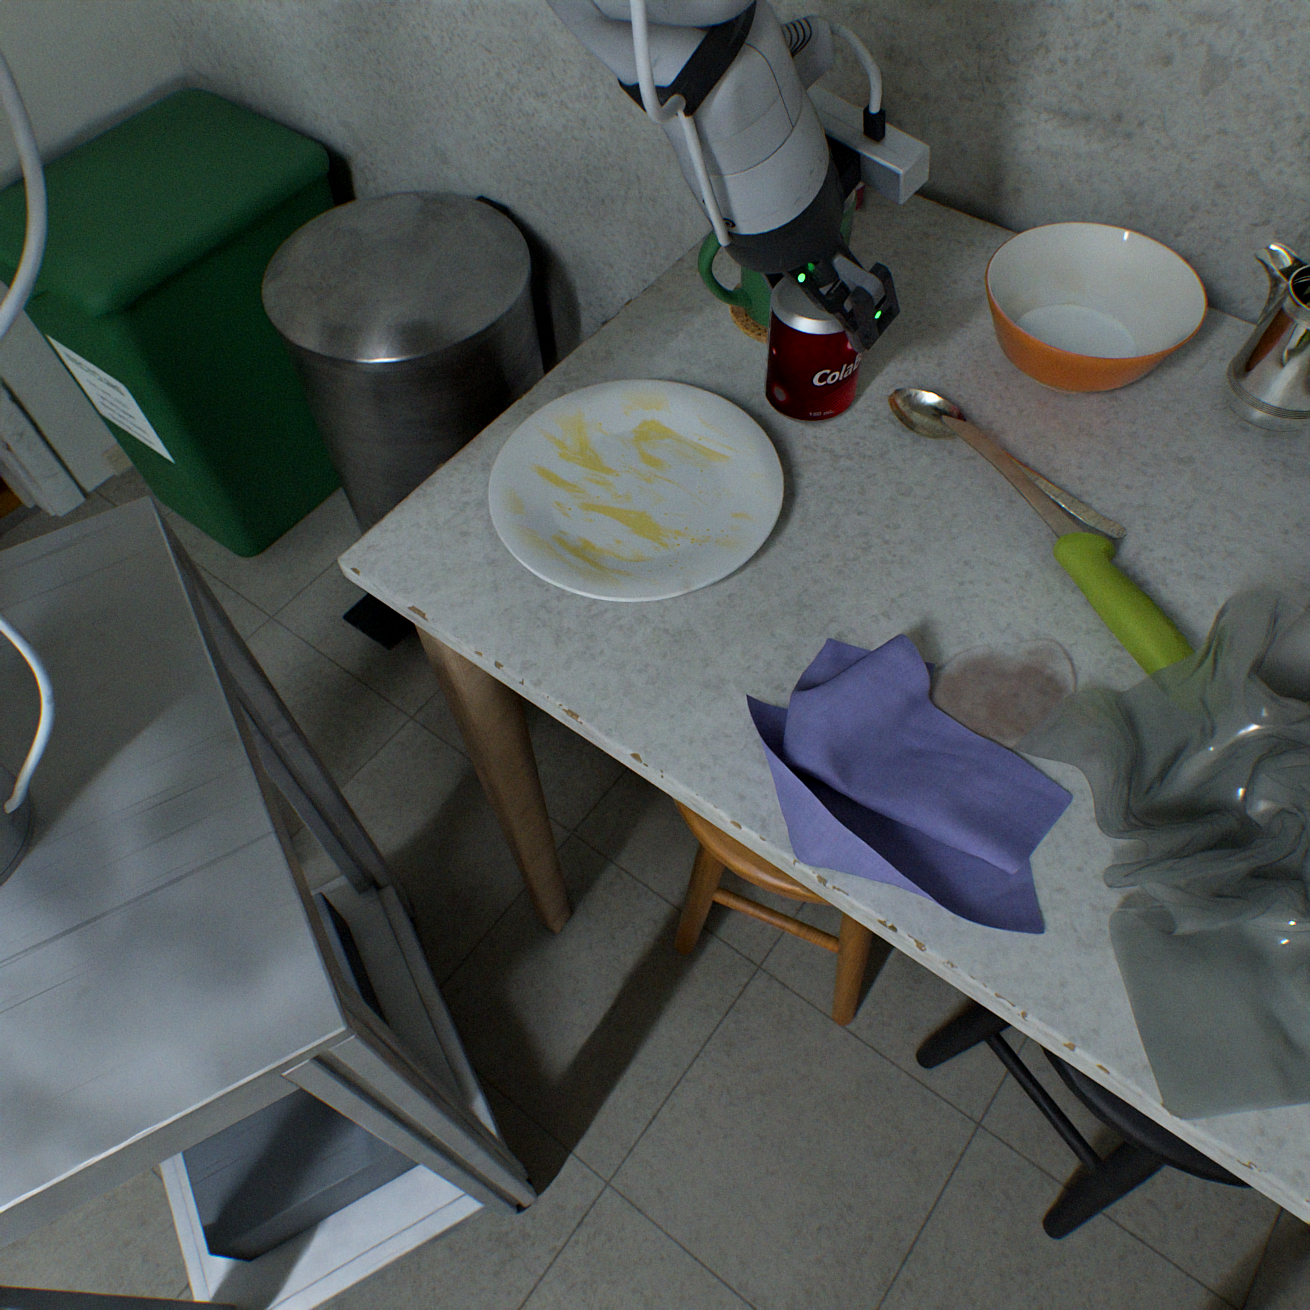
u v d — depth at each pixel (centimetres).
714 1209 115.3
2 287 148.6
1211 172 77.3
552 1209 115.8
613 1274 112.3
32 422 162.3
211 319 136.9
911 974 128.7
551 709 64.9
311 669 155.8
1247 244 79.2
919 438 75.2
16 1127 49.6
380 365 113.5
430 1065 110.2
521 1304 111.0
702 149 50.8
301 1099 99.2
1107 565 65.5
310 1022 51.9
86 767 60.1
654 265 121.0
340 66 131.1
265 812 58.3
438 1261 113.4
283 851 57.2
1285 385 70.5
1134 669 64.2
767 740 61.2
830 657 64.6
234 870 56.4
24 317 153.3
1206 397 76.6
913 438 75.3
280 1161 96.3
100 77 145.2
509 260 120.1
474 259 119.0
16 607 66.6
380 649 157.4
